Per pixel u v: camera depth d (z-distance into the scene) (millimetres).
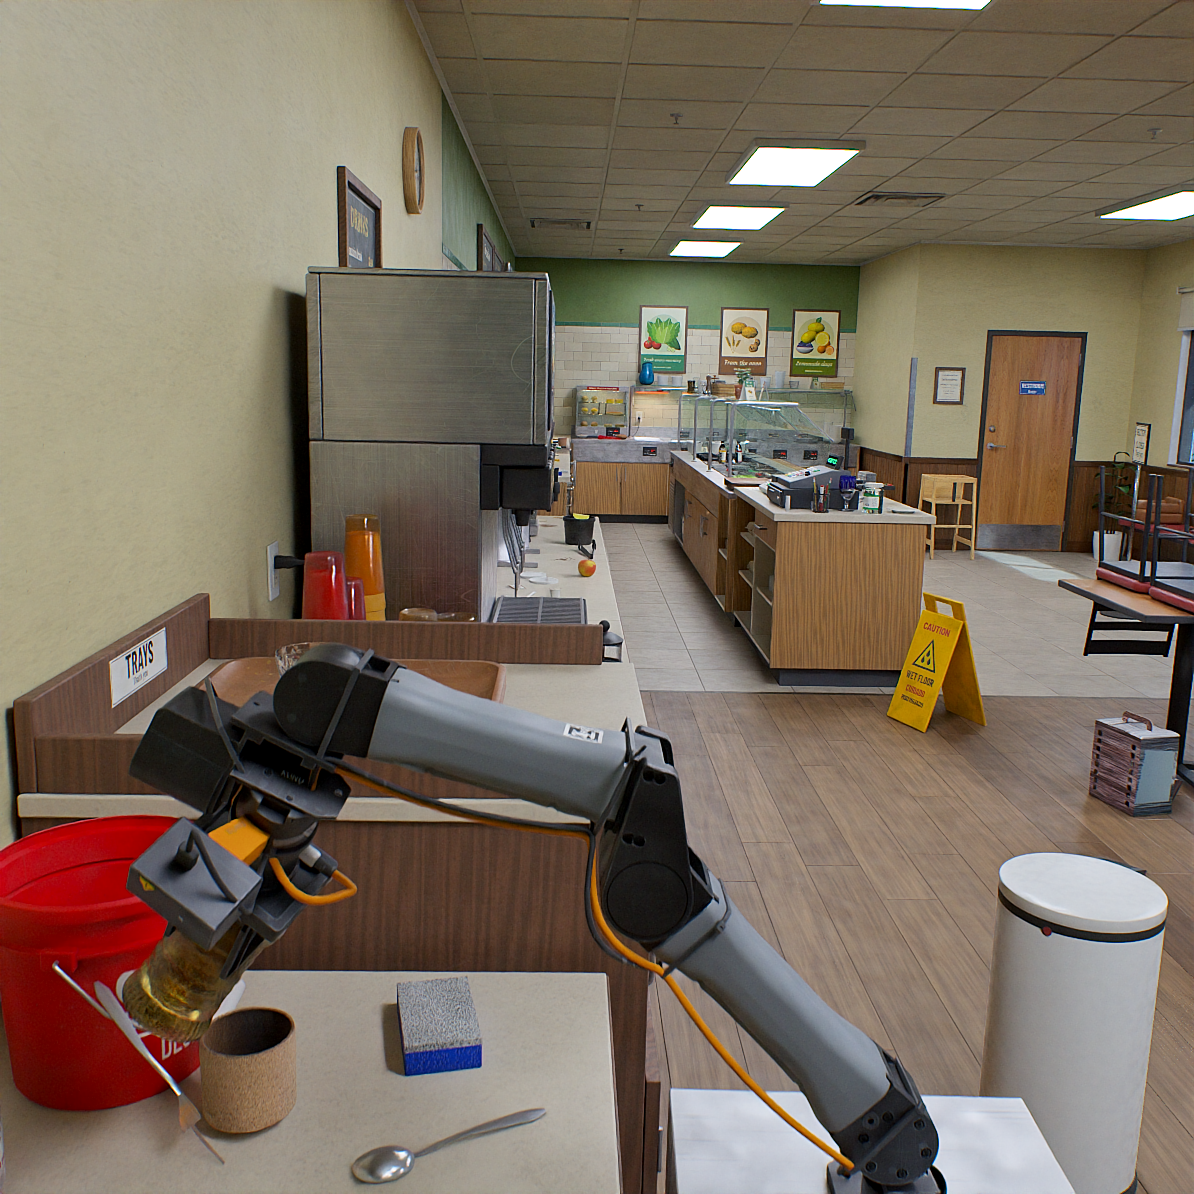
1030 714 5495
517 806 1249
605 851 793
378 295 2343
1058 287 10539
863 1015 2839
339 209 2929
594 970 1294
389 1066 1076
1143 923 2091
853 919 3347
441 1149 962
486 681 1625
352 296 2342
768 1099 787
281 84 2343
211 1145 961
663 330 12639
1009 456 10808
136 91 1566
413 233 4352
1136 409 10640
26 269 1258
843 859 3767
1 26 1193
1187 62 4607
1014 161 6711
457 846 1261
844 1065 797
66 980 944
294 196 2470
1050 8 3993
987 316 10569
